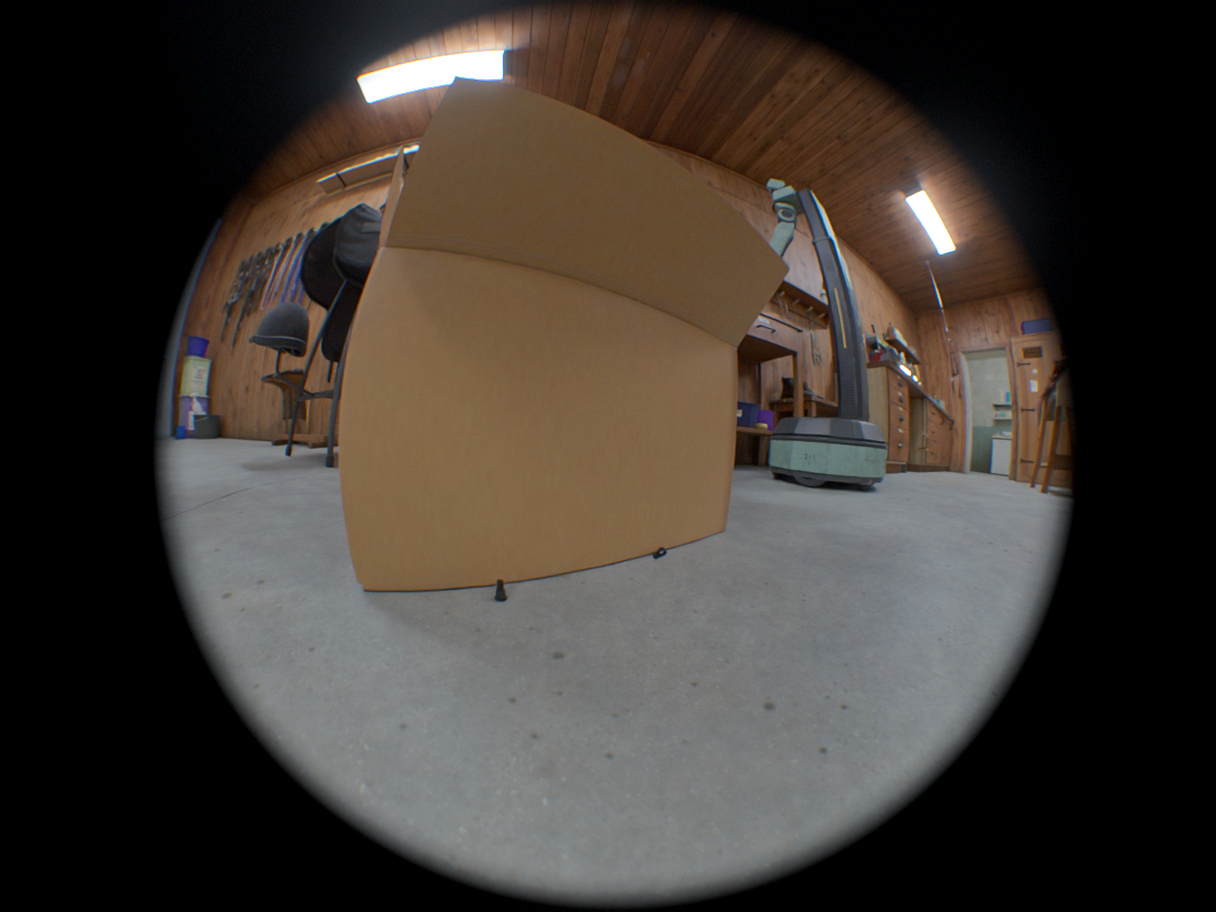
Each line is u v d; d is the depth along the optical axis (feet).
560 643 0.533
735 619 0.629
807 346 6.425
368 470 0.525
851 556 0.922
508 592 0.723
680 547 1.188
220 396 2.270
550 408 0.811
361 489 0.513
